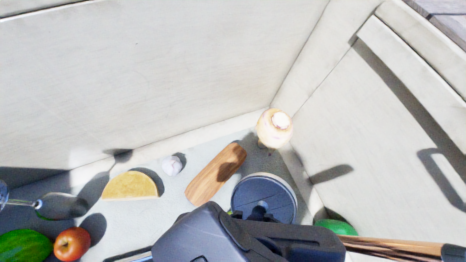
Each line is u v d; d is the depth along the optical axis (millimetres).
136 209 409
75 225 372
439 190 212
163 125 437
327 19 297
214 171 434
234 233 116
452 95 166
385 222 305
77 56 201
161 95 339
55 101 240
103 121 329
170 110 395
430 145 211
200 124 513
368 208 335
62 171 416
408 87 206
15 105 213
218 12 233
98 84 252
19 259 268
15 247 270
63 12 155
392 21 197
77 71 218
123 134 396
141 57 247
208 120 511
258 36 302
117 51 222
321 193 468
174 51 263
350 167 355
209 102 432
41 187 395
